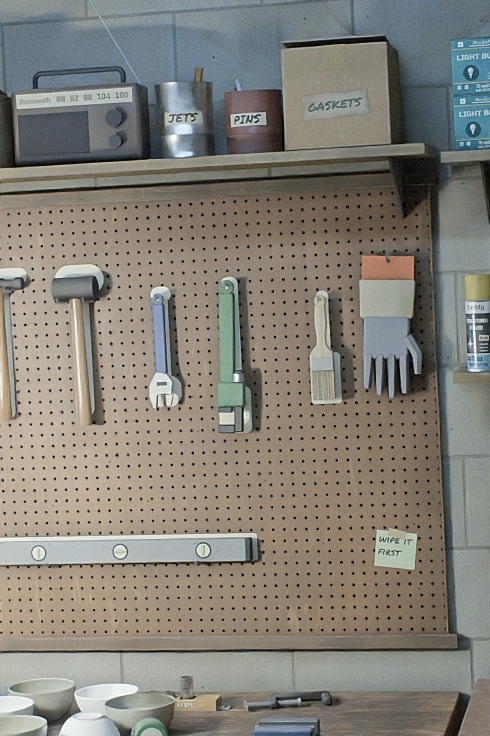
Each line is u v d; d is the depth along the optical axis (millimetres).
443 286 4244
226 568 4376
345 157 4003
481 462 4256
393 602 4303
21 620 4485
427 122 4225
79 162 4205
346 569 4319
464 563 4280
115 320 4386
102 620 4445
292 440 4323
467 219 4223
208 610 4391
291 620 4353
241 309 4325
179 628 4409
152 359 4375
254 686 4399
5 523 4476
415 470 4271
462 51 3985
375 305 4222
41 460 4447
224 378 4301
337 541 4319
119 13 4349
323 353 4254
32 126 4195
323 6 4254
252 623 4373
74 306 4355
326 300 4283
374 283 4221
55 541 4430
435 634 4284
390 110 3995
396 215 4238
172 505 4391
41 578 4468
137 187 4370
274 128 4122
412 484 4274
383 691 4338
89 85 4174
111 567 4431
